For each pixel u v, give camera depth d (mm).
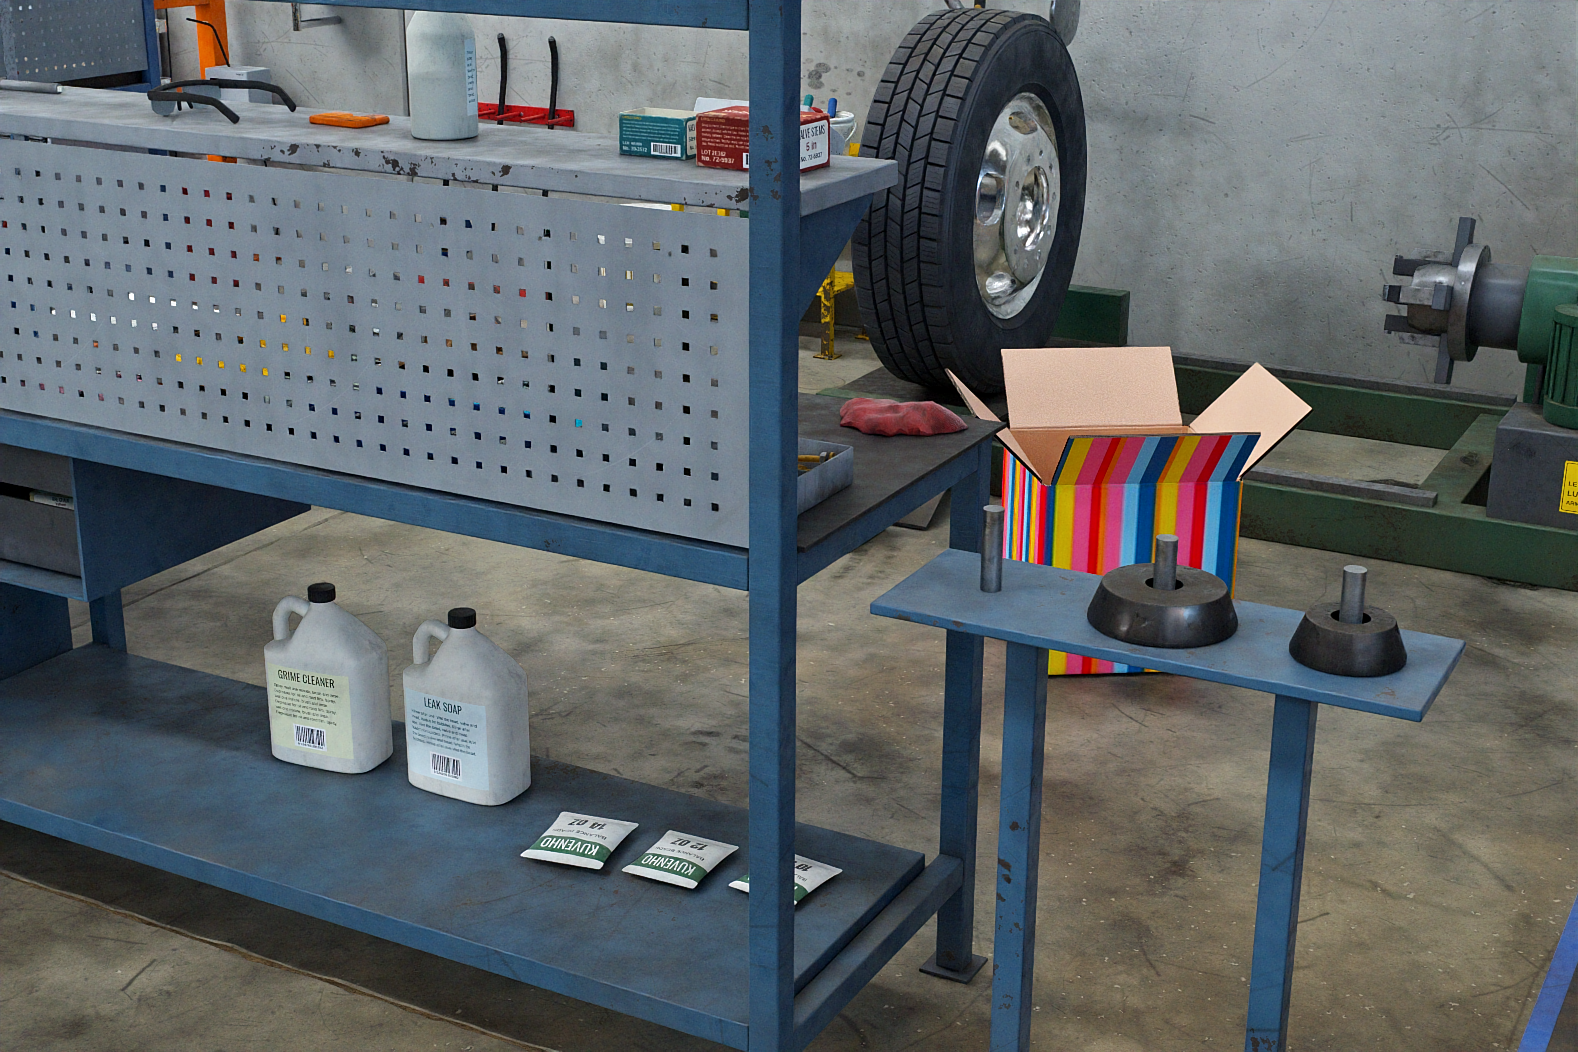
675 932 2893
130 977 3190
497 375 2581
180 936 3306
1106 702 4191
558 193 7618
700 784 3830
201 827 3181
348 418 2717
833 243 2478
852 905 2966
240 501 3452
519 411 2581
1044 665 2478
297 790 3302
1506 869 3540
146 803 3256
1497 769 3908
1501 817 3722
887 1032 3058
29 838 3616
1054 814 3724
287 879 3029
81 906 3394
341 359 2695
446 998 3139
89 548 3174
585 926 2907
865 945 2901
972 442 2892
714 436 2453
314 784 3323
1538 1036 2514
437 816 3220
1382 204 6223
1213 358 6151
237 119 2806
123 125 2809
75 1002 3123
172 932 3322
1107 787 3828
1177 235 6550
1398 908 3412
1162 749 3983
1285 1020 2456
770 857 2576
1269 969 2421
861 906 2964
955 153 5143
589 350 2504
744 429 2431
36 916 3363
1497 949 3291
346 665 3296
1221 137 6397
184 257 2776
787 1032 2674
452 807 3249
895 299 5289
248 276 2731
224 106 2804
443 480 2670
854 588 4795
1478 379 6232
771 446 2407
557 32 7427
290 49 8022
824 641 4489
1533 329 4852
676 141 2547
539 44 7478
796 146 2319
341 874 3044
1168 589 2359
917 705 4172
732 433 2440
